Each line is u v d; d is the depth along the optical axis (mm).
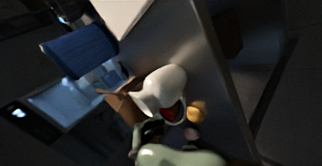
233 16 679
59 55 429
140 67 532
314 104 918
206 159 88
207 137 516
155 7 254
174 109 437
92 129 5902
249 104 1329
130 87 546
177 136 2196
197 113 394
